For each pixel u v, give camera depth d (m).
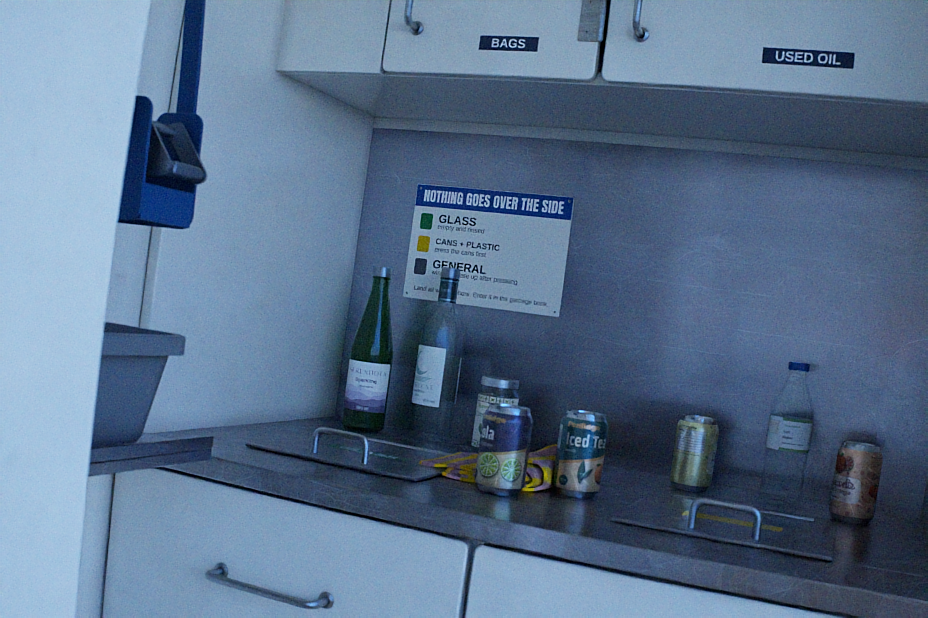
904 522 1.493
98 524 1.383
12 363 0.668
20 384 0.677
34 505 0.702
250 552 1.308
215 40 1.453
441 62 1.496
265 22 1.562
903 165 1.584
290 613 1.283
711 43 1.350
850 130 1.465
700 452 1.553
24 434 0.686
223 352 1.580
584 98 1.527
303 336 1.800
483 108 1.712
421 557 1.219
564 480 1.382
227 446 1.418
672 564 1.098
